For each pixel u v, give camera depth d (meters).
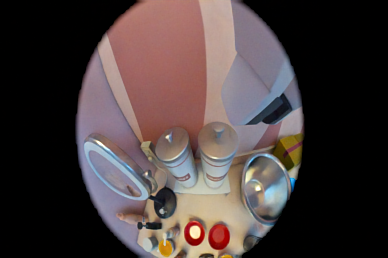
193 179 0.244
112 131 0.204
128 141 0.280
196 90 0.189
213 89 0.182
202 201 0.284
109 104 0.190
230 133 0.148
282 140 0.190
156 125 0.277
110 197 0.140
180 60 0.150
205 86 0.180
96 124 0.138
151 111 0.242
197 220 0.231
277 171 0.166
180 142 0.167
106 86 0.168
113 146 0.085
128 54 0.134
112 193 0.154
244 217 0.181
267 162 0.212
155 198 0.238
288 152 0.146
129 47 0.123
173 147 0.160
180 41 0.125
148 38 0.118
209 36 0.113
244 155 0.301
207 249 0.139
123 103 0.230
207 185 0.261
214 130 0.136
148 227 0.179
